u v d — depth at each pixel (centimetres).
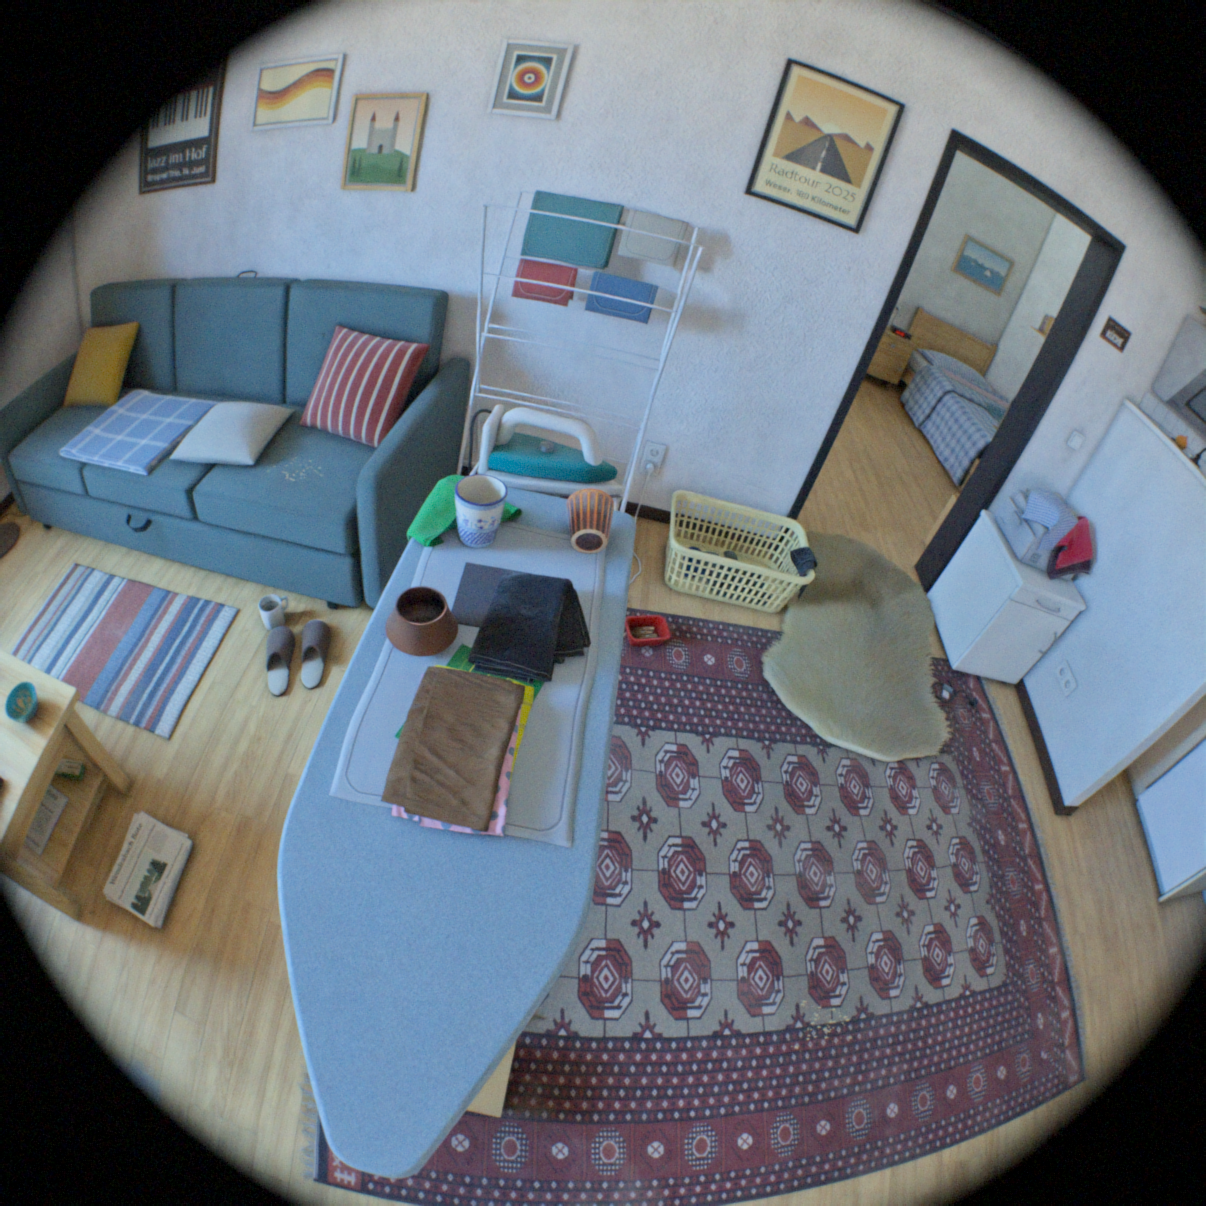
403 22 118.0
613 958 135.7
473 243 184.0
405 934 55.5
